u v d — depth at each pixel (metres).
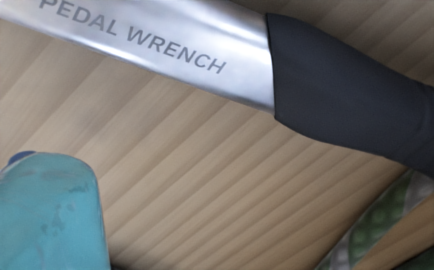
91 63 0.177
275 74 0.157
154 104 0.193
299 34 0.155
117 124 0.198
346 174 0.238
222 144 0.213
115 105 0.191
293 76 0.156
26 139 0.197
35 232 0.065
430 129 0.174
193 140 0.209
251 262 0.281
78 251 0.071
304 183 0.238
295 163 0.227
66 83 0.181
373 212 0.249
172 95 0.191
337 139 0.173
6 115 0.188
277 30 0.153
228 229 0.257
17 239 0.064
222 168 0.224
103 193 0.225
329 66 0.158
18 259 0.062
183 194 0.233
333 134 0.172
